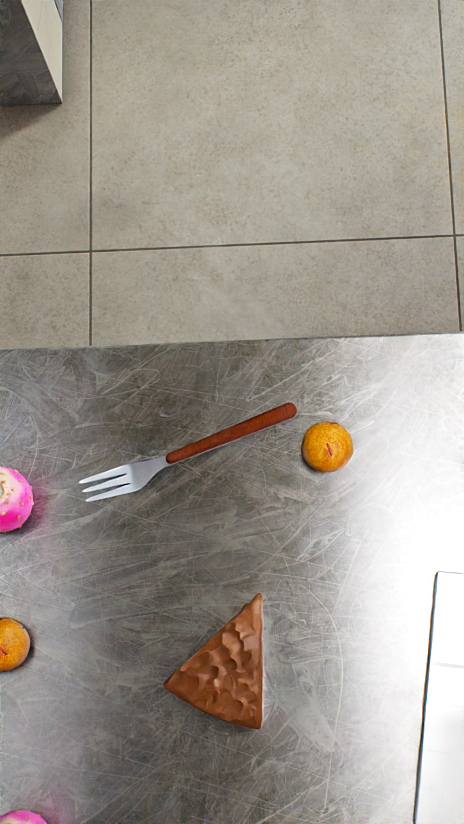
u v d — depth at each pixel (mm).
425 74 2179
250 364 1150
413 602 1094
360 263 2110
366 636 1090
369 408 1134
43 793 1077
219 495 1125
